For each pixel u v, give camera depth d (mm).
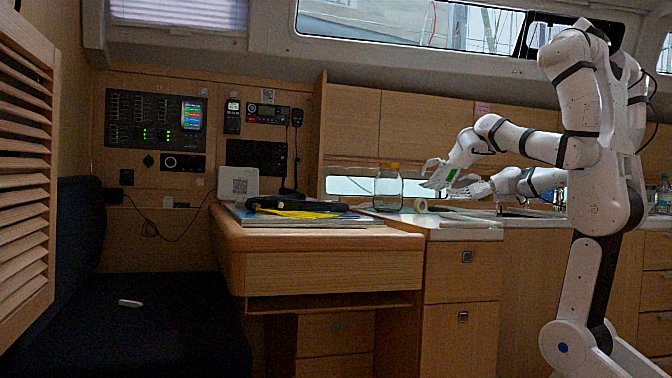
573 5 1983
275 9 1697
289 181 1979
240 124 1854
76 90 1491
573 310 1318
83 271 1350
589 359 1247
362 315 1427
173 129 1809
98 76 1714
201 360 961
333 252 1090
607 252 1268
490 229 1229
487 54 1977
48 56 680
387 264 1140
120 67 1733
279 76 1908
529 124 2241
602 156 1230
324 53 1791
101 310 1213
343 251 1097
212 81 1856
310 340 1374
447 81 2027
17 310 591
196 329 1112
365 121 1952
